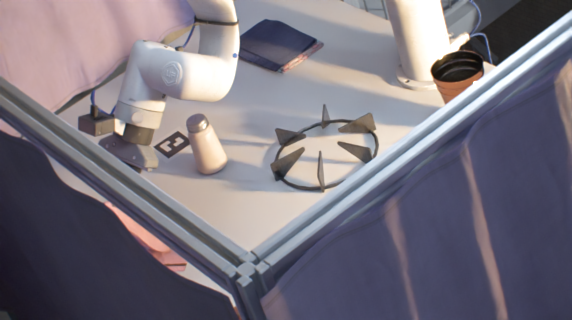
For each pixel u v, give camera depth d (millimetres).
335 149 2213
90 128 1934
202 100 1995
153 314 1266
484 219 1160
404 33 2233
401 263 1103
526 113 1148
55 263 1498
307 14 2596
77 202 1209
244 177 2216
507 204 1193
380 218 1064
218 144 2230
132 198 1158
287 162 2173
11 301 1848
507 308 1239
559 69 1191
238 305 1064
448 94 2089
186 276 2047
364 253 1077
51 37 2496
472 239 1153
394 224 1080
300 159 2216
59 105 2552
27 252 1643
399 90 2304
